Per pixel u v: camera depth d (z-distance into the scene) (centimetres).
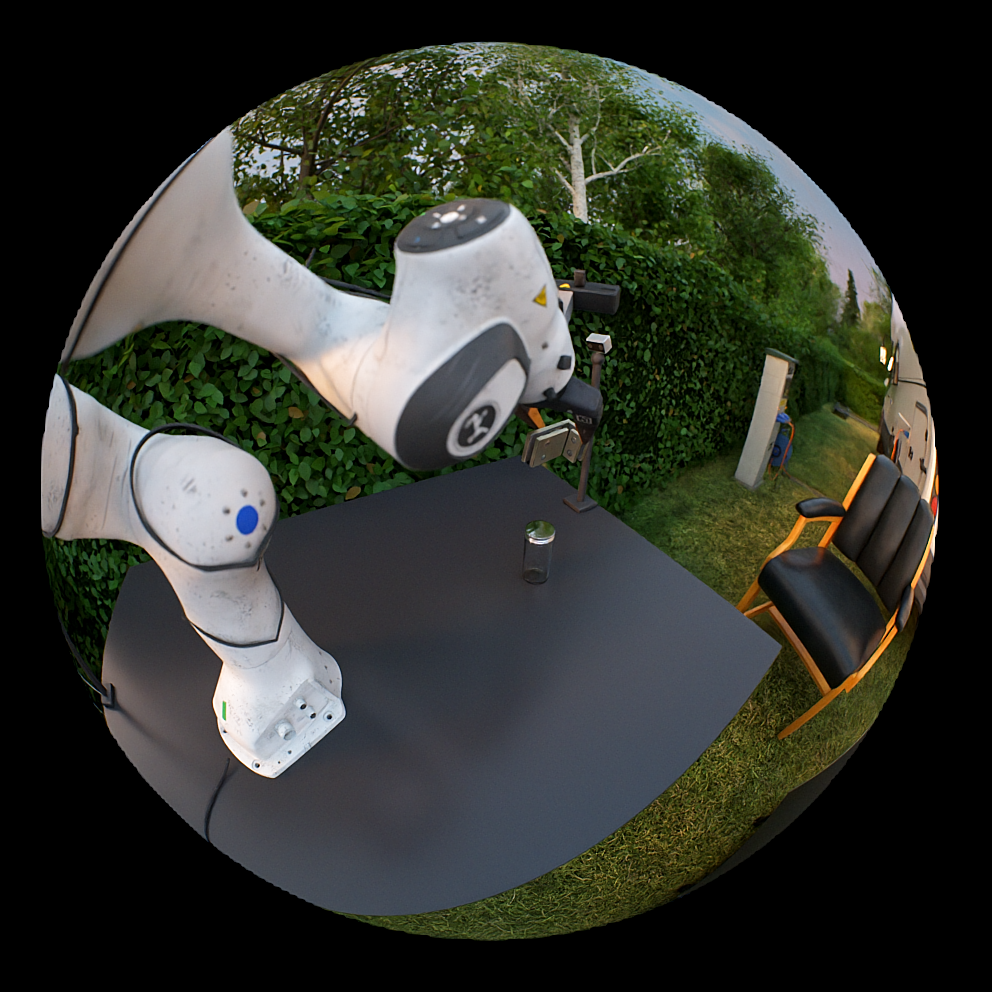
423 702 38.8
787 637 96.9
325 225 59.5
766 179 418.2
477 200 14.6
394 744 33.3
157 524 14.6
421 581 58.5
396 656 45.0
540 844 22.3
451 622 50.8
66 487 7.9
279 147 257.6
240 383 70.9
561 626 49.6
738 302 152.2
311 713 32.3
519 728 35.6
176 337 57.6
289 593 54.3
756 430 203.5
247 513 18.5
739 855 23.6
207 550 16.2
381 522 73.7
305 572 59.2
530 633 48.7
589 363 128.1
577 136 360.2
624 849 52.3
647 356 140.2
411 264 14.8
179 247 5.6
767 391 186.0
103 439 13.3
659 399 165.3
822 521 175.9
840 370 545.9
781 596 80.7
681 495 212.7
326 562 62.0
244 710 26.7
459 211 14.6
